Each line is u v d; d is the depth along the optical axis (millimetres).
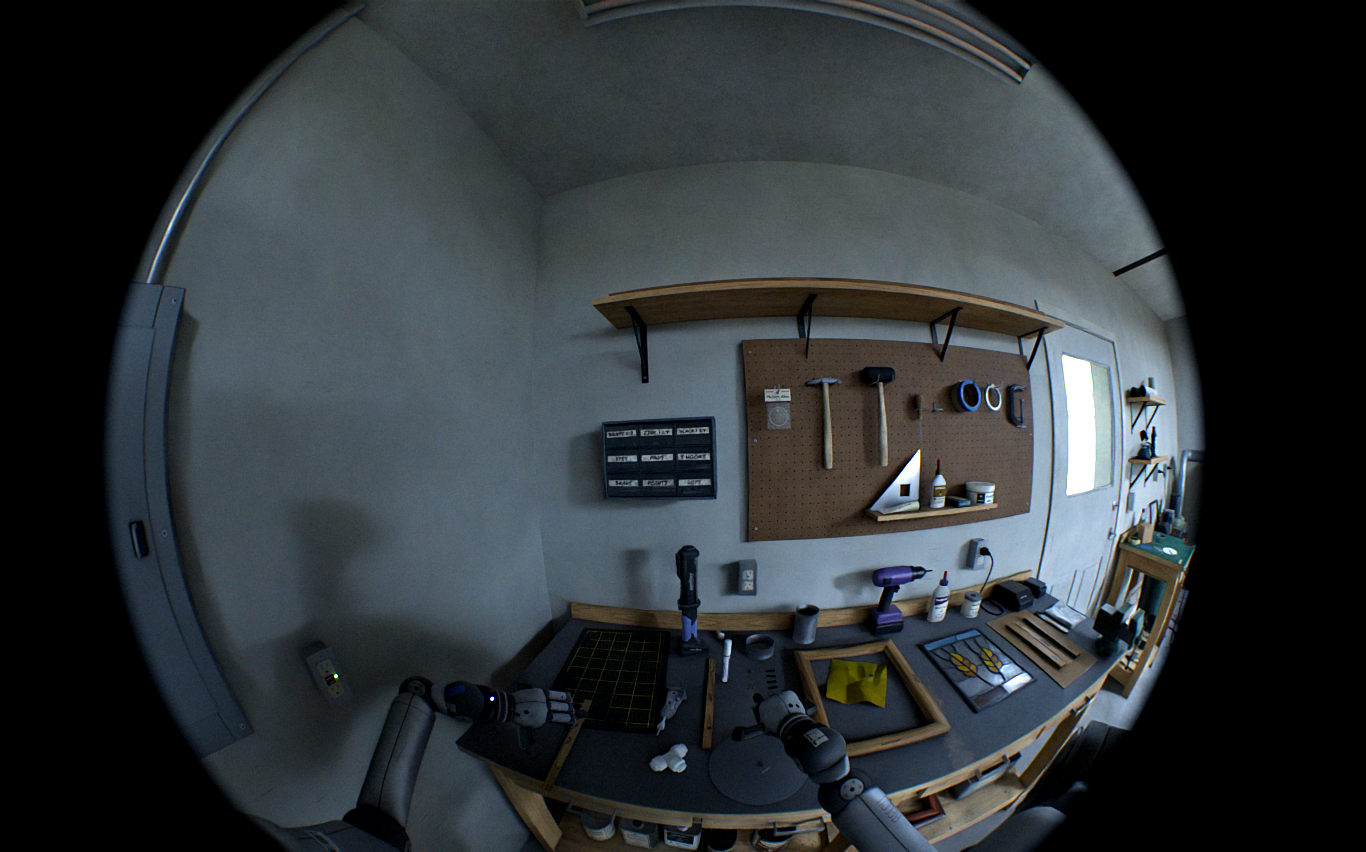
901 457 842
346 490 437
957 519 796
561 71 469
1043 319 501
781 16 243
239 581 189
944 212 731
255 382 244
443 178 563
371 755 303
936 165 617
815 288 706
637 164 941
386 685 424
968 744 267
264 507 263
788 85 502
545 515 1130
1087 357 551
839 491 893
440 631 620
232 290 159
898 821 137
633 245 1013
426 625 583
